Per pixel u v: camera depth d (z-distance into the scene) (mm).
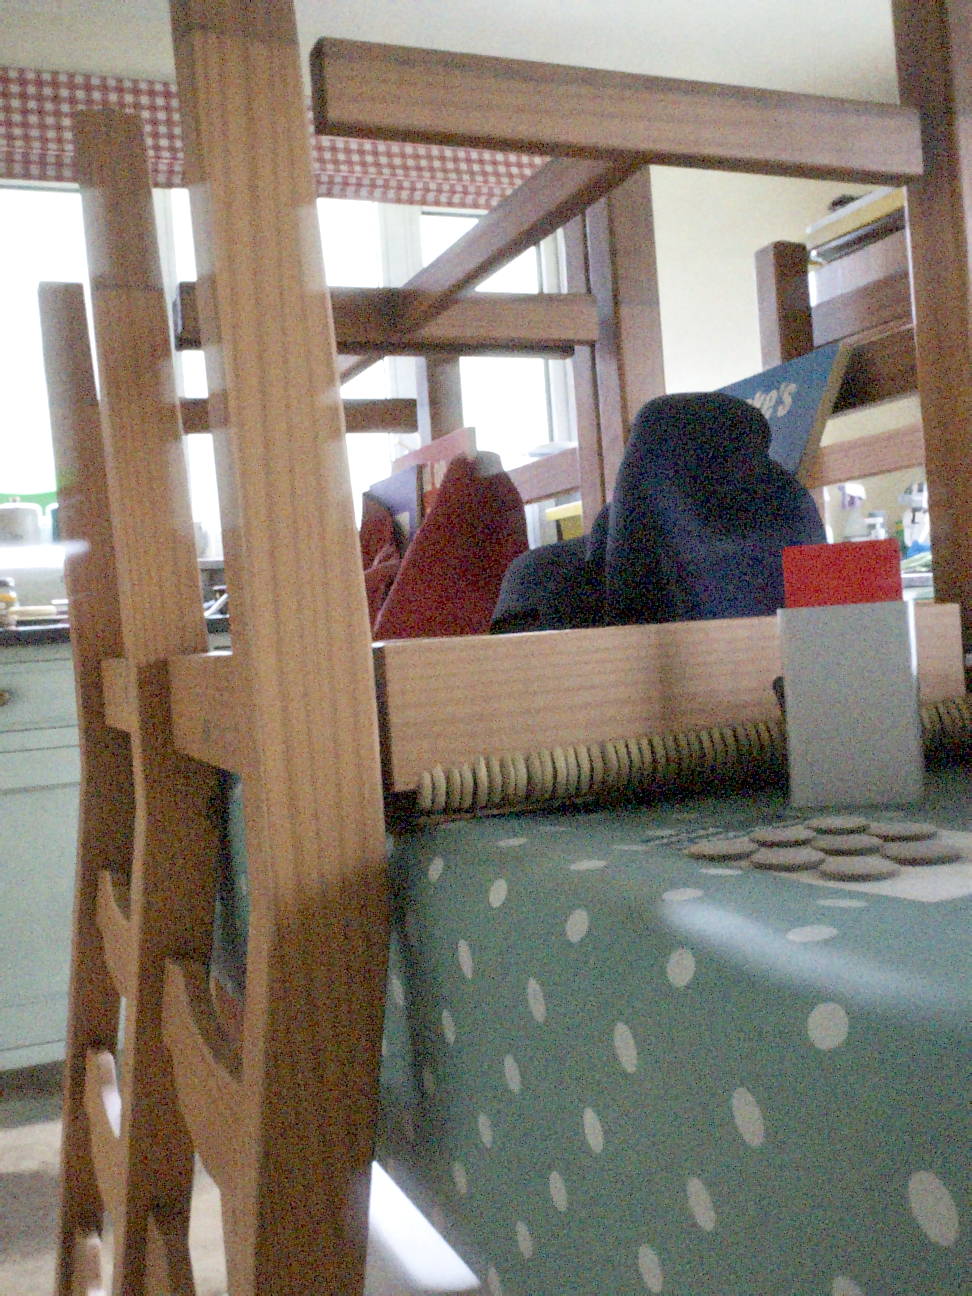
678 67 3480
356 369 1063
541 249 3576
